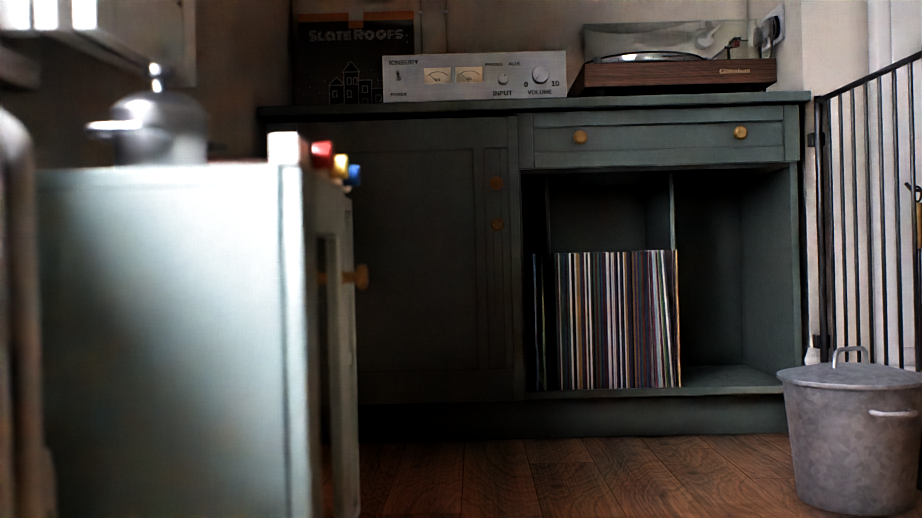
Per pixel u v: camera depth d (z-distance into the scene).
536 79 1.938
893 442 1.335
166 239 0.794
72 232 0.795
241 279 0.793
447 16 2.340
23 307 0.672
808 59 1.951
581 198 2.306
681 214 2.303
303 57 2.297
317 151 0.849
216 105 1.620
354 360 1.256
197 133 0.887
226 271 0.793
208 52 1.579
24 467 0.671
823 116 1.951
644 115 1.913
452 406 1.985
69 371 0.795
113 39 0.873
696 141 1.919
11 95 0.896
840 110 1.802
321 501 0.851
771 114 1.910
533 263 1.947
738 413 1.978
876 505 1.344
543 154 1.915
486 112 1.927
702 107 1.912
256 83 1.928
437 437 1.986
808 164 1.952
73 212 0.795
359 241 1.899
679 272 2.304
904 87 1.898
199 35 1.529
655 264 1.947
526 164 1.916
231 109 1.721
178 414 0.794
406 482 1.629
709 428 1.979
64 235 0.795
